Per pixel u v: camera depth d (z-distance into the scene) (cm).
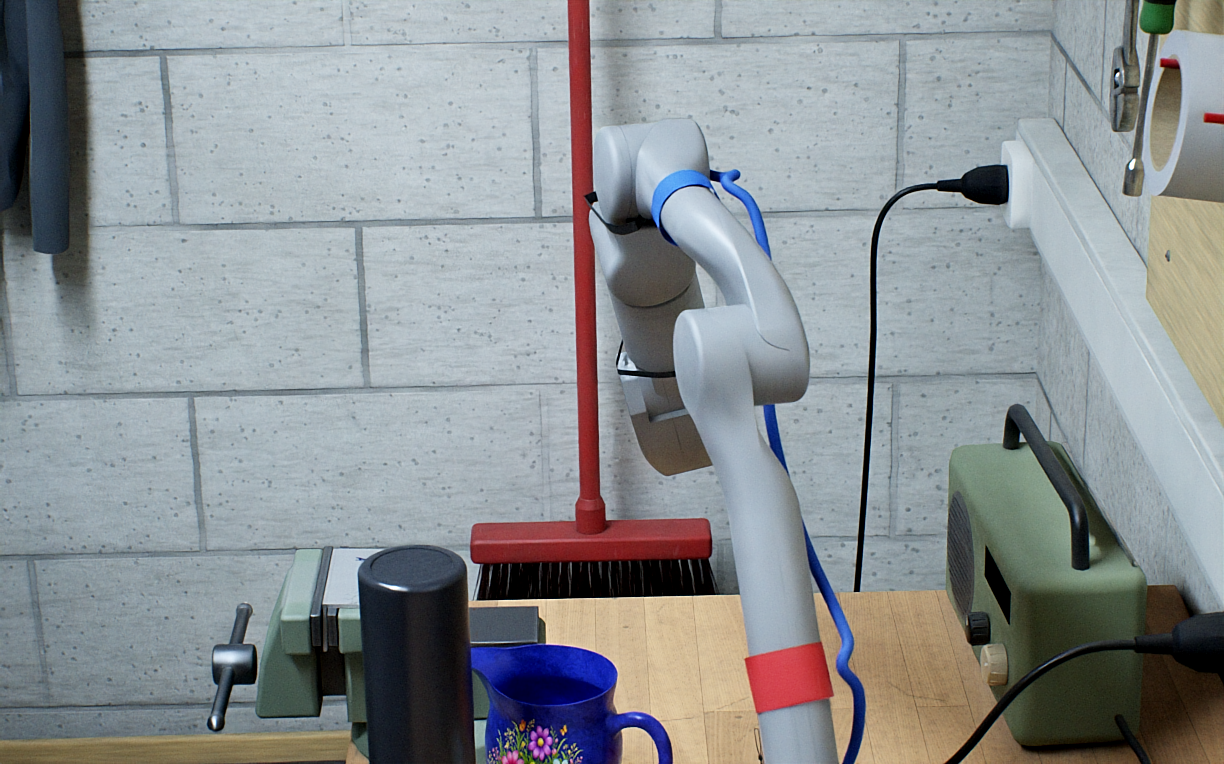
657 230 189.7
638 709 217.0
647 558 305.4
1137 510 255.1
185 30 295.1
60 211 292.1
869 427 298.2
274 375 309.8
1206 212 207.8
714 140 300.5
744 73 297.8
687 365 169.9
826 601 171.1
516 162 301.1
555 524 308.3
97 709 324.9
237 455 313.3
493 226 303.7
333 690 209.8
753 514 168.6
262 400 310.9
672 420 205.2
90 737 326.3
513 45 296.3
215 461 313.5
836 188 302.8
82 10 294.1
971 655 224.8
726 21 295.7
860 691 169.9
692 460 209.8
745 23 295.8
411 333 308.2
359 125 299.3
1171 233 220.5
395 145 300.2
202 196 301.9
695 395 169.7
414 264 305.2
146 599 319.7
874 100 299.2
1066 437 292.6
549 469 314.5
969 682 220.3
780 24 295.9
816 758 166.4
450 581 180.2
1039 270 306.6
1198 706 215.8
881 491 316.2
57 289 305.6
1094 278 250.3
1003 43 297.1
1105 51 265.8
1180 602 233.4
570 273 305.9
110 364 309.0
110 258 304.4
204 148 299.9
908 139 300.8
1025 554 207.5
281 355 308.9
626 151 186.1
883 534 318.2
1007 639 208.7
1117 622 205.0
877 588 320.7
